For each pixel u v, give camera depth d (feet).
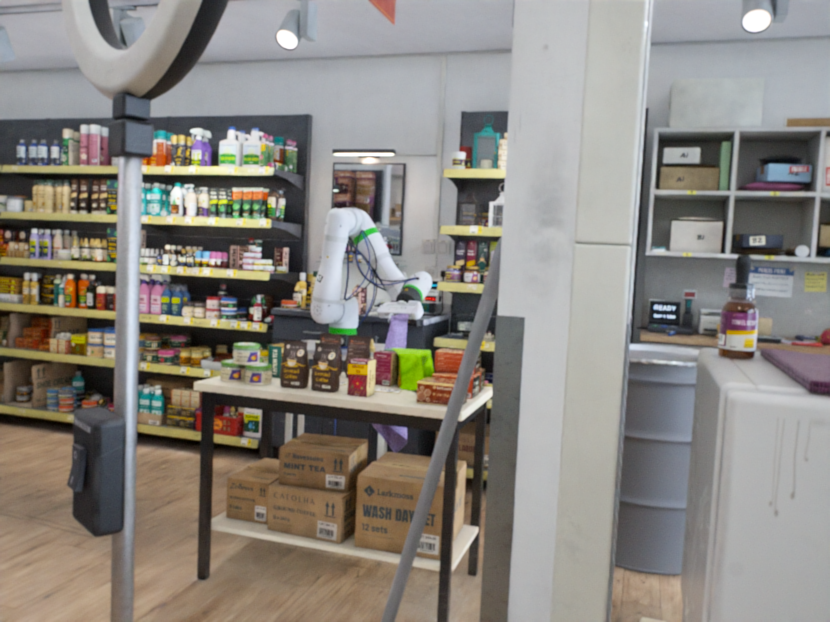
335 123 14.940
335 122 14.939
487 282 3.685
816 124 11.616
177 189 14.455
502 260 3.395
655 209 13.102
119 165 2.028
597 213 2.587
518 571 3.454
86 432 2.005
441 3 11.460
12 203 15.677
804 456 1.723
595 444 2.634
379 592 8.743
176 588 8.598
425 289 10.508
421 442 13.117
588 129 2.581
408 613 8.259
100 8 2.306
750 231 12.645
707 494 2.026
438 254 14.423
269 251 15.163
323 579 9.021
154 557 9.424
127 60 1.955
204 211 14.372
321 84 14.988
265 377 8.663
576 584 2.683
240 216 14.189
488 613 3.506
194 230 15.689
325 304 10.668
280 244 15.076
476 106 14.027
